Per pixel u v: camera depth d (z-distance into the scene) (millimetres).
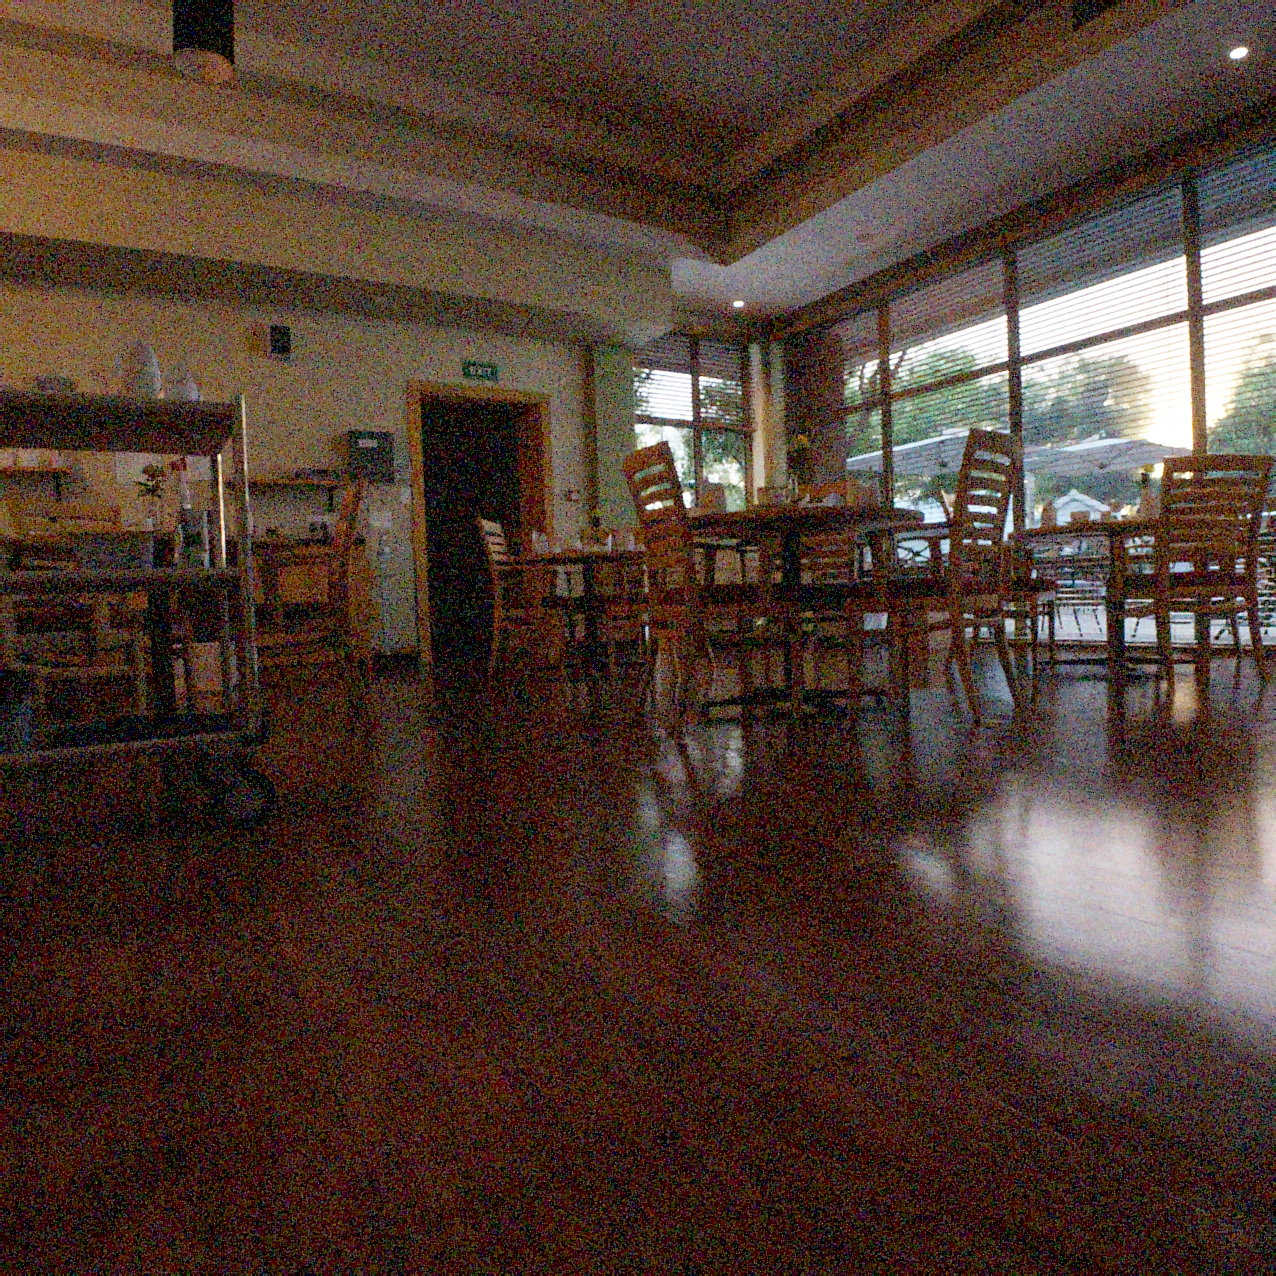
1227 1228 512
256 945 1056
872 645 6665
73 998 906
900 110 5343
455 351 6404
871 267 6651
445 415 8217
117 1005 890
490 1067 760
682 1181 596
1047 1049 747
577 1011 864
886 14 4843
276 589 2941
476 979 946
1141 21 3701
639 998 888
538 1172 611
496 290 5826
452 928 1101
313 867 1382
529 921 1119
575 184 6180
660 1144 640
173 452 1894
